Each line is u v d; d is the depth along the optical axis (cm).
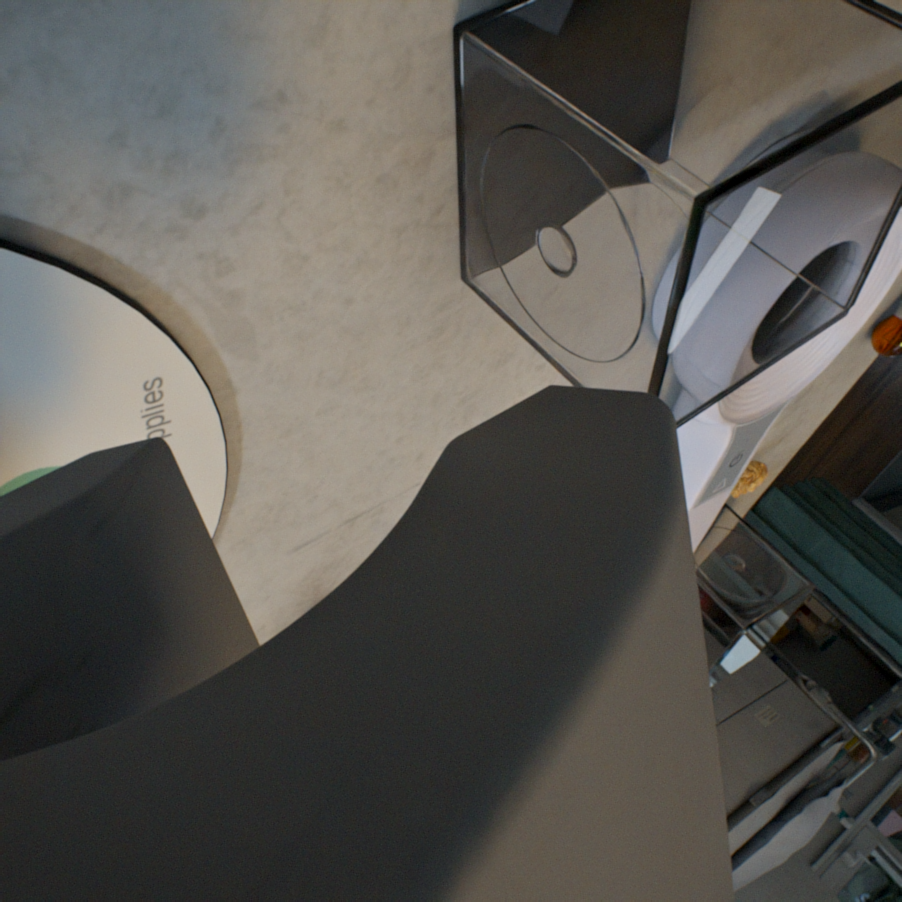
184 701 6.5
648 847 7.1
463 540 7.7
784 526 268.0
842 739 294.3
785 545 264.0
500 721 5.6
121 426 20.9
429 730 5.7
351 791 5.4
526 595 6.7
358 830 5.2
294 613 32.9
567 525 7.6
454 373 28.5
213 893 5.0
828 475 407.9
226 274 20.2
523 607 6.6
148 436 21.7
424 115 20.6
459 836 5.0
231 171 18.4
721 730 264.8
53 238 17.0
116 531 11.7
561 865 5.8
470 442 10.0
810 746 280.0
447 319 26.4
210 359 21.7
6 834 5.8
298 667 6.5
